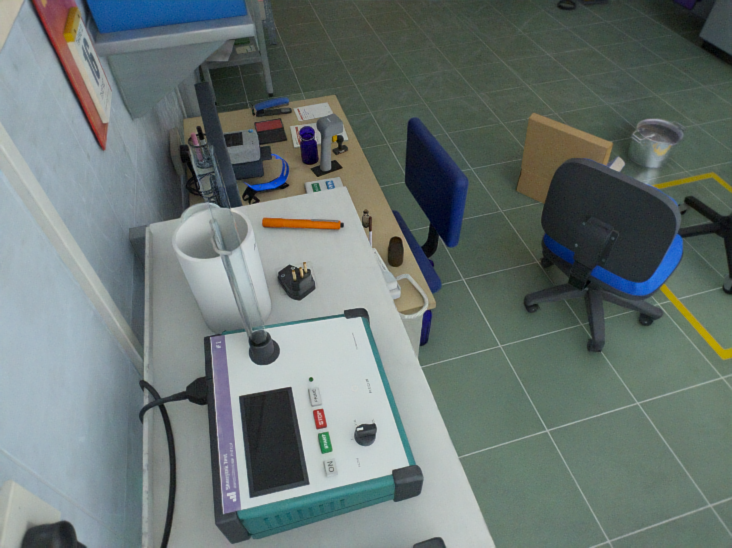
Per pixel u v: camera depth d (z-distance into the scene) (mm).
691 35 4187
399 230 1599
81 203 702
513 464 1833
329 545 538
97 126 828
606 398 2002
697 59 3902
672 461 1831
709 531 1674
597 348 2073
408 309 1389
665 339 2184
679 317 2261
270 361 600
